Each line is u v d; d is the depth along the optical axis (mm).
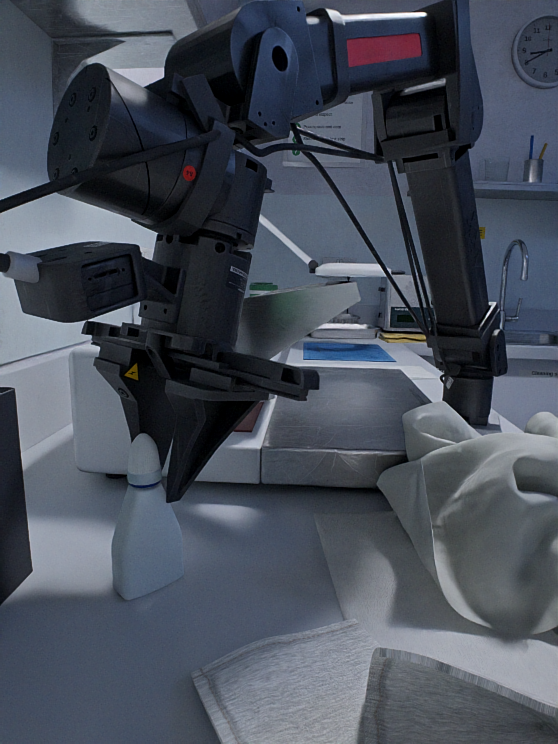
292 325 414
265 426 475
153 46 602
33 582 291
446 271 523
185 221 246
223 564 317
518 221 1984
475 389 592
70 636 247
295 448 412
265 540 349
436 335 573
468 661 235
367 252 2046
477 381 590
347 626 250
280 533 359
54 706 204
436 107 421
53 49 579
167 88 232
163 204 239
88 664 229
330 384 662
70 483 435
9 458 275
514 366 1528
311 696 201
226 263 265
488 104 1911
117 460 424
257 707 193
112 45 582
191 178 236
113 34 570
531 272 2017
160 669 228
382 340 1553
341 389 633
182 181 235
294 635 240
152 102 219
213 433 296
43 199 582
